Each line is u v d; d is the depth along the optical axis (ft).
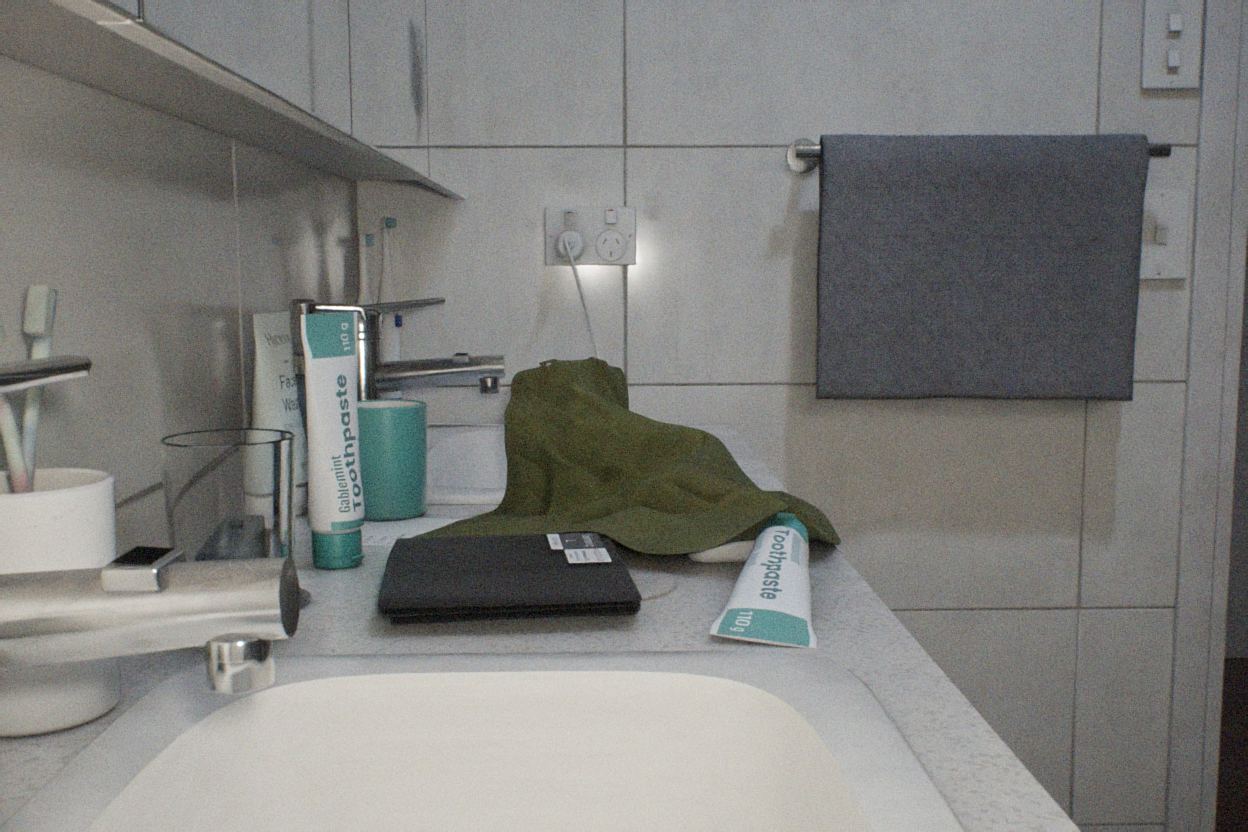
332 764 1.907
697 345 5.238
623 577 2.372
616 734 1.936
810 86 5.125
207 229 3.211
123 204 2.640
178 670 2.032
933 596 5.387
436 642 2.179
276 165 3.904
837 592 2.503
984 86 5.141
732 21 5.088
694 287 5.210
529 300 5.201
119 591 1.202
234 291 3.448
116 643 1.211
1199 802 5.481
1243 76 5.119
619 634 2.222
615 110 5.119
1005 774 1.602
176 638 1.215
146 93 2.559
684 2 5.075
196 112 2.870
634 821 1.925
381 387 4.137
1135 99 5.159
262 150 3.741
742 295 5.218
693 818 1.907
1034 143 4.920
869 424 5.294
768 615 2.219
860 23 5.100
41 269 2.247
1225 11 5.087
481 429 4.861
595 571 2.416
